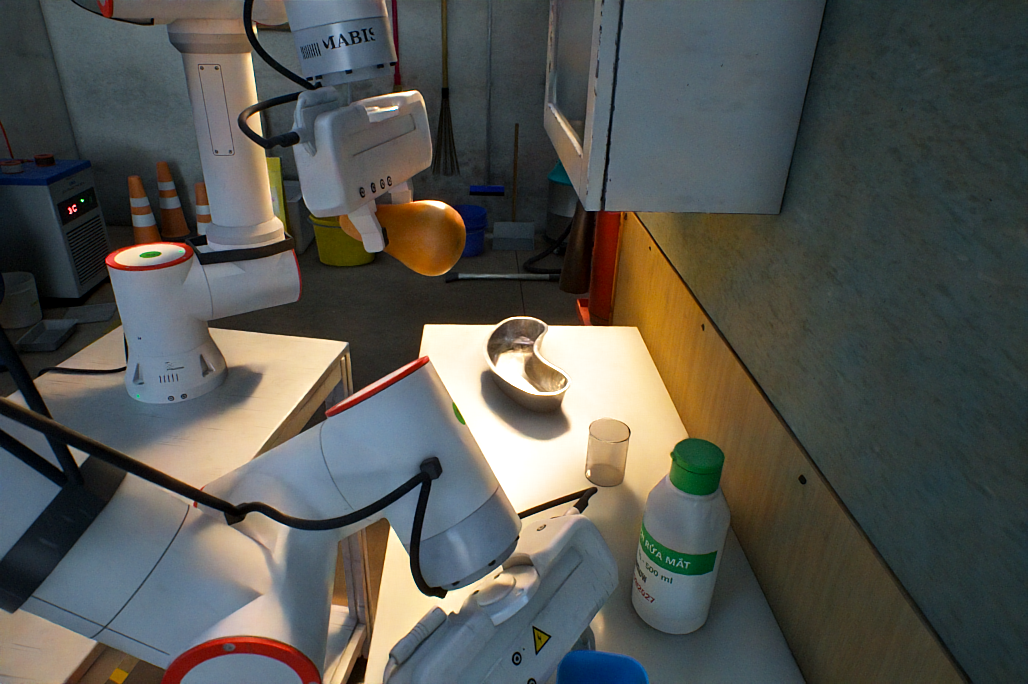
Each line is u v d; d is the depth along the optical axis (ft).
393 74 13.168
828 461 1.799
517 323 3.678
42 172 10.014
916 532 1.438
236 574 1.156
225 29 2.931
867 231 1.629
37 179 9.689
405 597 2.120
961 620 1.303
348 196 1.680
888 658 1.531
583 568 1.685
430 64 13.114
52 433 0.857
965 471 1.296
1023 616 1.156
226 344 3.934
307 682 1.149
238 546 1.196
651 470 2.736
